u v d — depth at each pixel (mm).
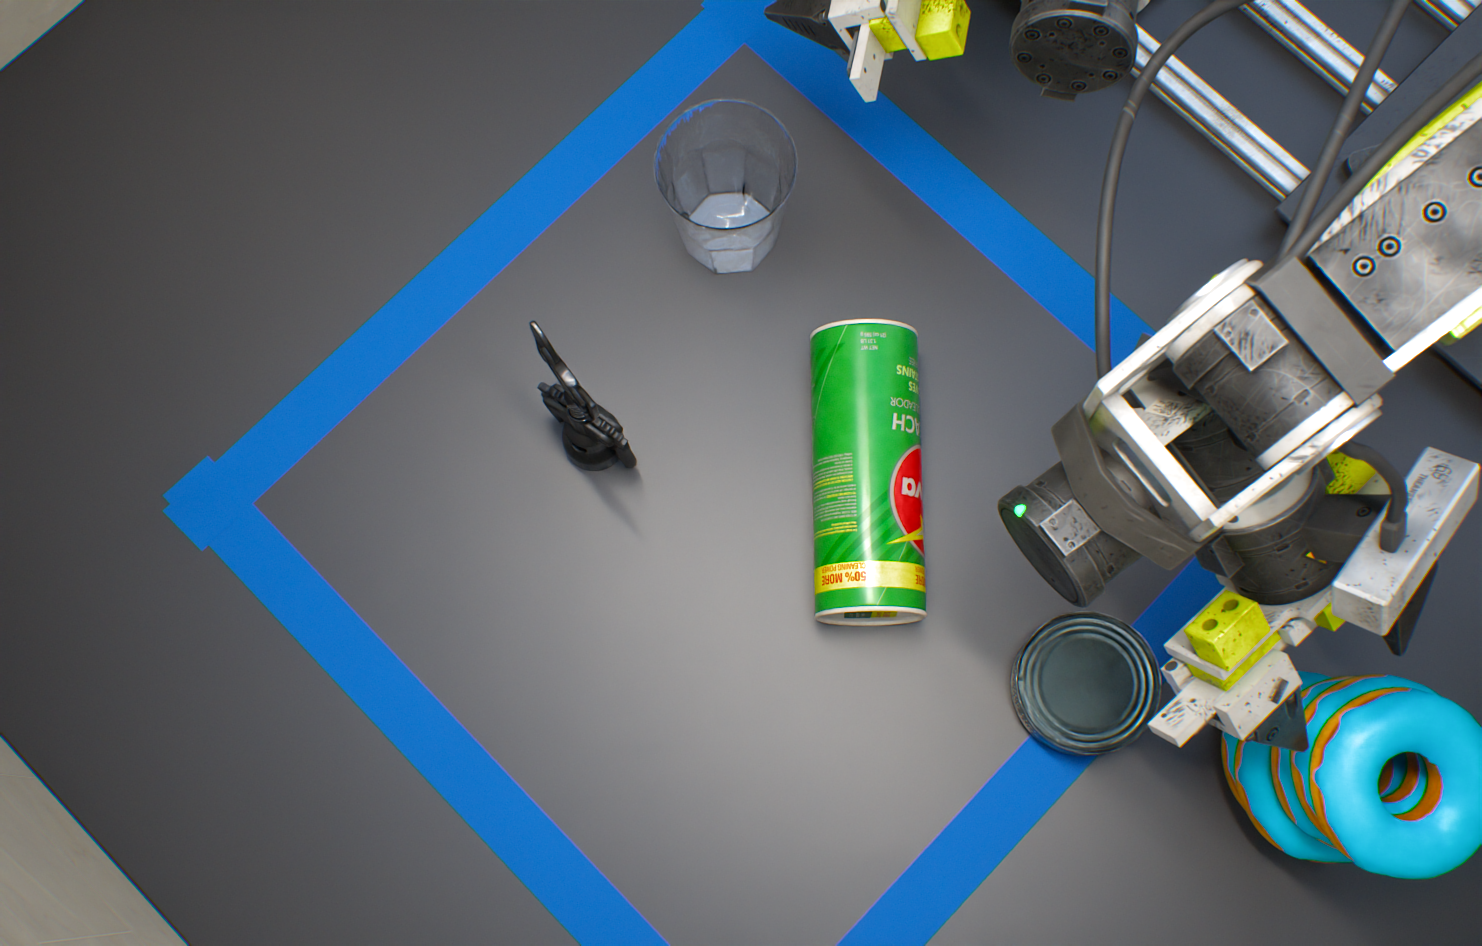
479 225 1109
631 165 1118
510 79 1134
